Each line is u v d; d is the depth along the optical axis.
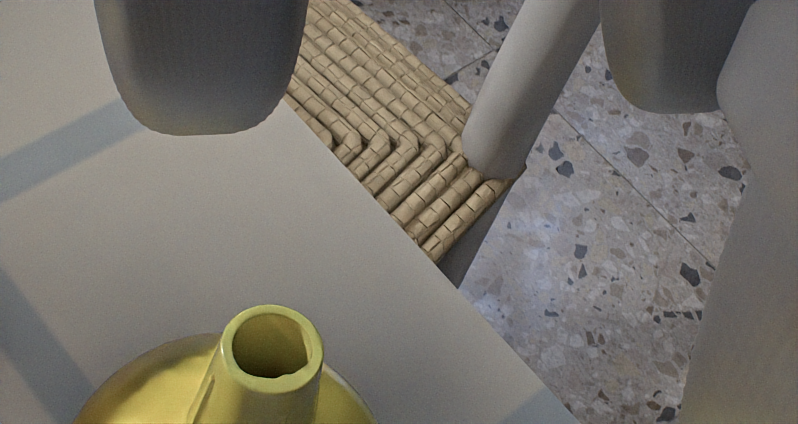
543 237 1.208
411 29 1.324
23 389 0.221
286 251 0.248
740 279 0.060
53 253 0.237
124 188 0.249
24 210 0.241
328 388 0.198
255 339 0.171
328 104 0.670
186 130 0.133
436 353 0.242
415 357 0.241
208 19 0.124
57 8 0.270
